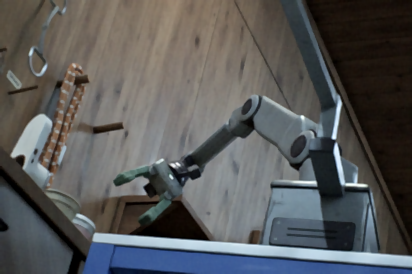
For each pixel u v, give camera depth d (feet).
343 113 15.535
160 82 9.887
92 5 8.767
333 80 15.047
